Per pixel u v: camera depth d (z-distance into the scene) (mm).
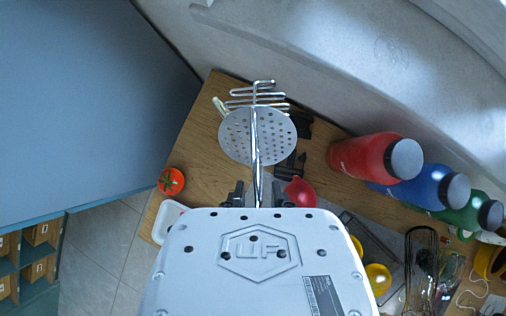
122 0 247
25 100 178
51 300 1177
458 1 161
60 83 220
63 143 266
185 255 89
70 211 333
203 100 462
